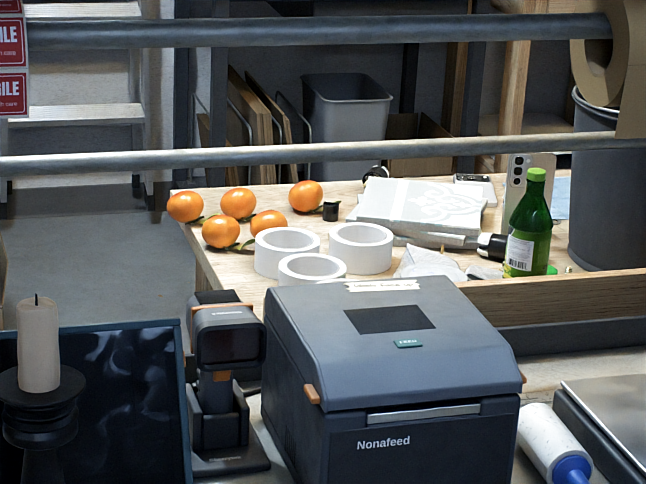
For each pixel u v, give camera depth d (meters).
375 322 1.399
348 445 1.312
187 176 4.586
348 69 4.607
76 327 1.311
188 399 1.455
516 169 2.265
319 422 1.310
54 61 4.317
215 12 3.772
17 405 1.068
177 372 1.334
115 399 1.316
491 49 4.729
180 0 4.275
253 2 4.429
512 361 1.357
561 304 1.991
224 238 2.218
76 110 4.276
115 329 1.322
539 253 1.990
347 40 1.282
